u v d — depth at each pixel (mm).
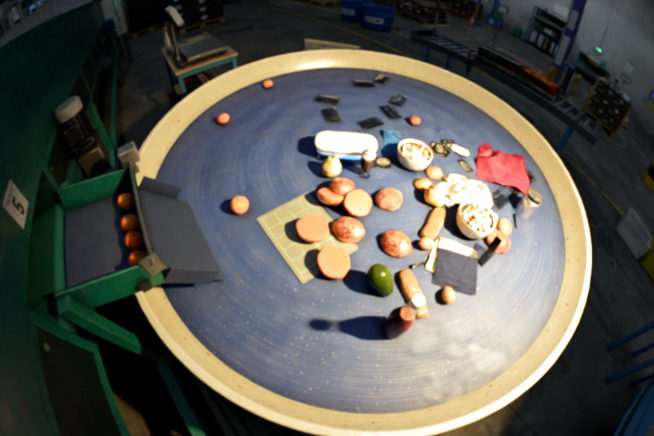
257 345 704
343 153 1111
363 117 1396
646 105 4386
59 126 735
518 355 670
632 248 1773
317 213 995
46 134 600
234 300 783
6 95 334
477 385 626
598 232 1970
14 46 340
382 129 1336
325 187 1077
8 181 338
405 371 668
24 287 307
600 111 3469
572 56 6348
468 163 1214
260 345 705
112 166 934
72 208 646
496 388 575
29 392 180
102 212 679
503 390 541
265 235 932
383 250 912
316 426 485
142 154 1024
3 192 311
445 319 762
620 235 1928
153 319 607
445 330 740
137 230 681
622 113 3004
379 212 1011
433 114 1468
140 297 640
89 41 1468
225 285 811
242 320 747
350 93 1558
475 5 7597
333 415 573
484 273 859
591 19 4799
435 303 796
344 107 1451
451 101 1596
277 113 1396
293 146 1226
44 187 568
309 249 903
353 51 1747
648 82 3924
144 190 816
